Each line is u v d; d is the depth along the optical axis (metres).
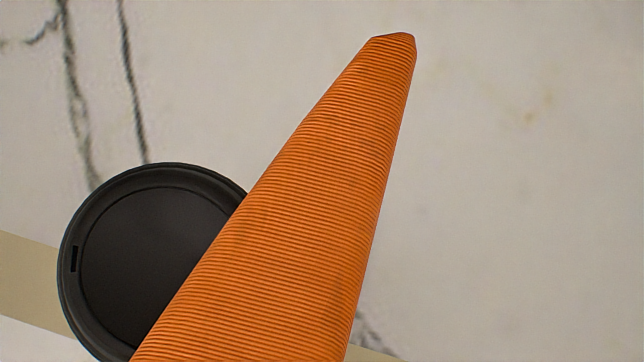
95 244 0.410
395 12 0.531
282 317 0.116
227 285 0.117
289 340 0.115
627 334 0.513
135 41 0.529
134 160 0.522
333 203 0.122
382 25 0.530
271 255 0.119
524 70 0.528
